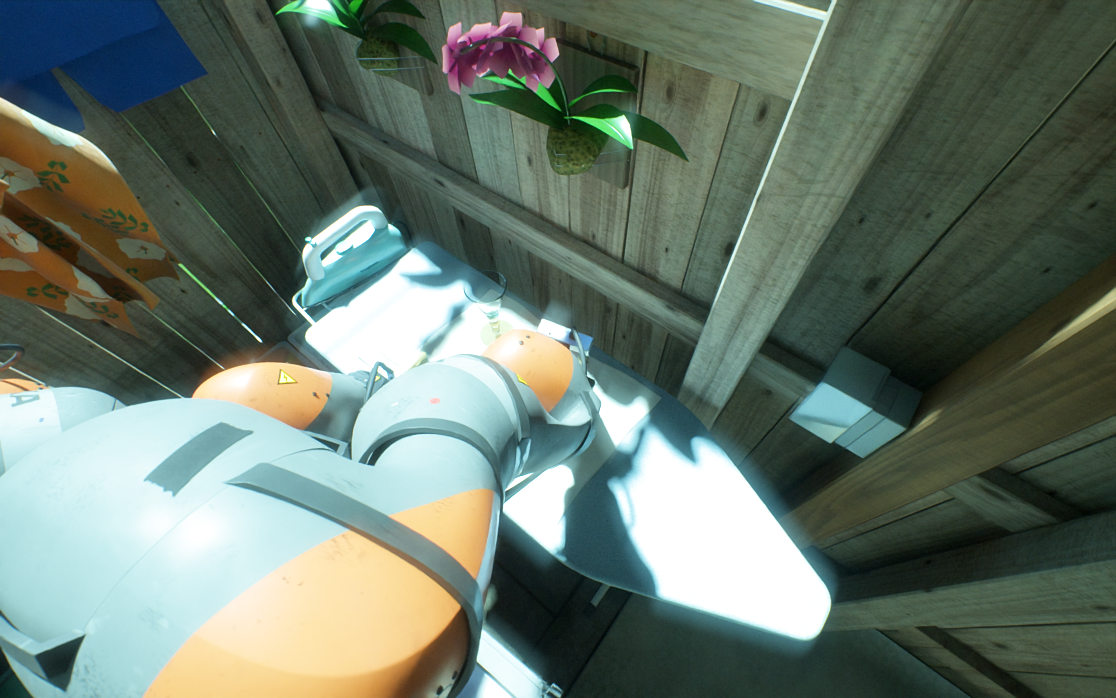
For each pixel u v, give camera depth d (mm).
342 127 1305
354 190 1540
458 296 1073
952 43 435
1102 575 586
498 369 410
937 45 350
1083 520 639
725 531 788
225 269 1437
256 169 1358
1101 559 579
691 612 1489
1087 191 446
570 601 1513
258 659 159
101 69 931
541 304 1357
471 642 221
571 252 1006
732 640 1446
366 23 946
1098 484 643
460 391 353
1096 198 445
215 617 161
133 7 904
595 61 669
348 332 1026
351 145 1349
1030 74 417
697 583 747
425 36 889
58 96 903
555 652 1440
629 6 564
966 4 339
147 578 164
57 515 173
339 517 198
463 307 1056
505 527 1641
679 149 667
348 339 1016
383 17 900
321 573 181
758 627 718
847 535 1154
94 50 891
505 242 1241
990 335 597
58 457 190
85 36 874
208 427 212
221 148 1262
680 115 663
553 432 465
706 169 696
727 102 607
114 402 437
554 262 1078
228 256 1424
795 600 731
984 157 478
